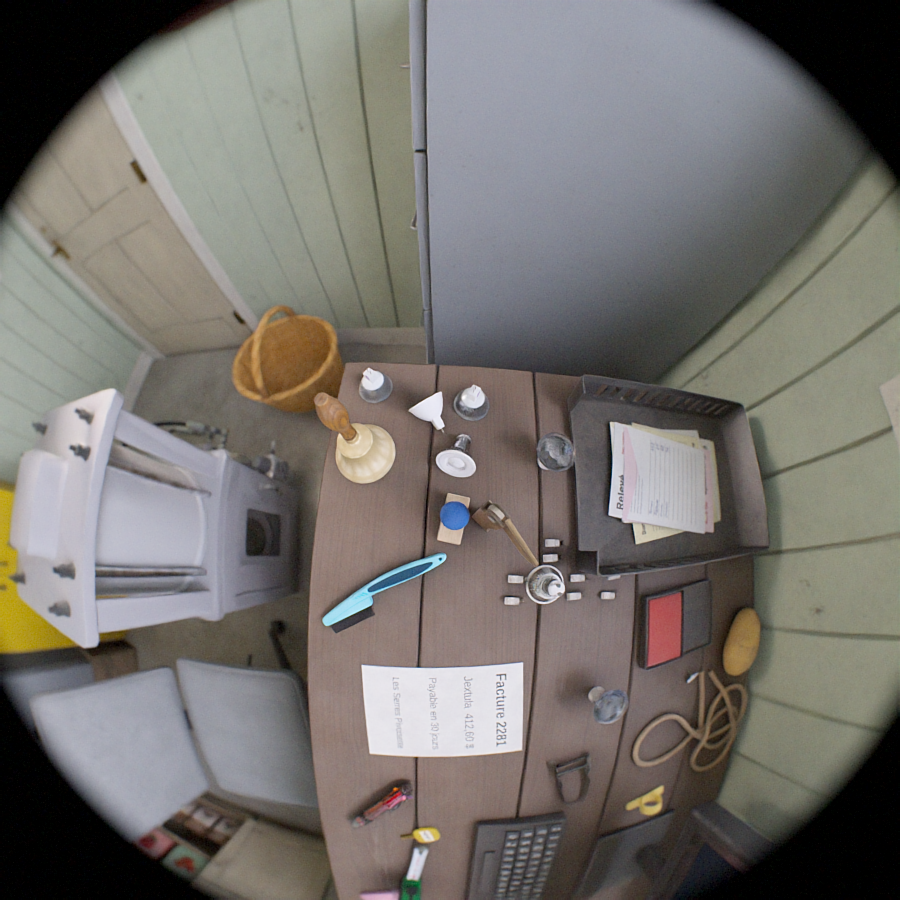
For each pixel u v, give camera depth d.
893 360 0.108
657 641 0.296
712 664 0.289
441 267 0.430
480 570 0.340
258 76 0.239
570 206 0.304
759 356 0.369
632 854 0.143
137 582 0.352
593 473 0.382
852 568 0.161
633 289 0.425
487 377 0.426
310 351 1.219
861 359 0.162
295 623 0.917
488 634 0.314
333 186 0.596
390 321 1.189
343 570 0.331
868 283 0.118
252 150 0.428
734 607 0.319
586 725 0.269
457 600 0.327
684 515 0.358
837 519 0.204
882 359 0.126
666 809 0.189
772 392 0.347
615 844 0.162
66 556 0.194
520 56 0.126
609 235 0.335
